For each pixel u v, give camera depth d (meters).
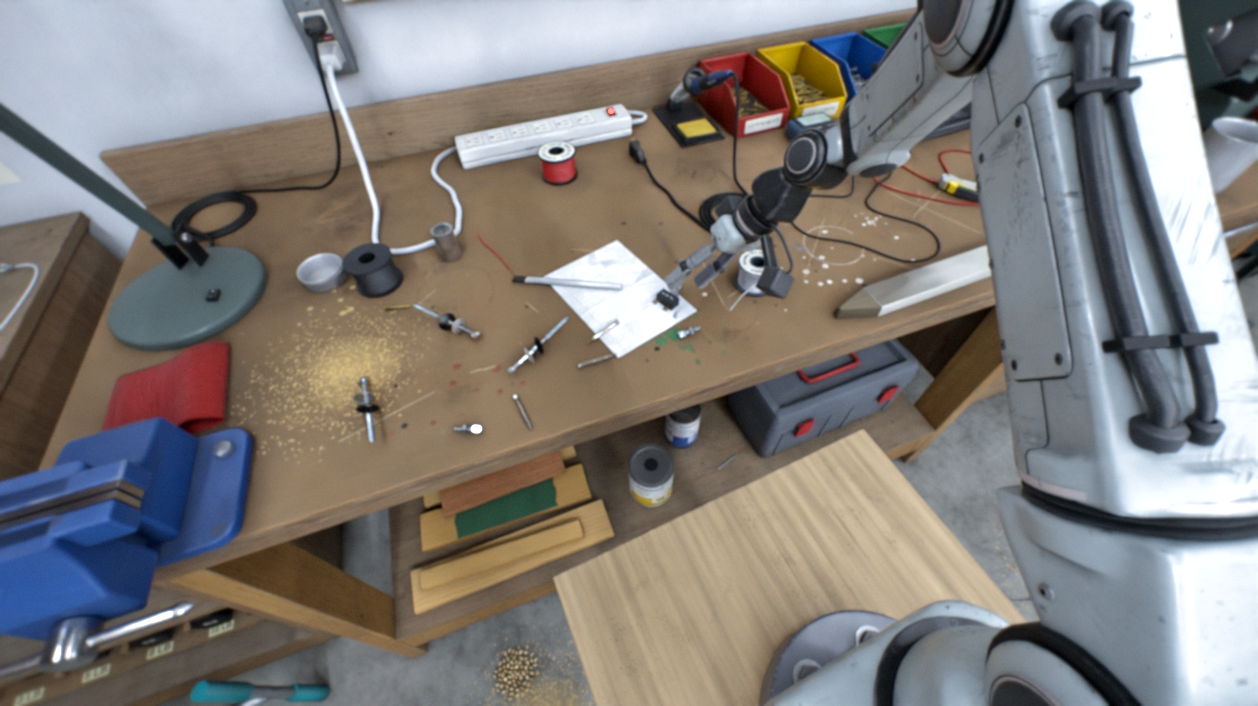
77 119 0.719
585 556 1.122
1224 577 0.138
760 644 0.442
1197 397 0.144
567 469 1.233
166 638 1.104
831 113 0.925
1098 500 0.154
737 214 0.514
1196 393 0.145
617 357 0.594
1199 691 0.139
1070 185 0.162
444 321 0.612
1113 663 0.157
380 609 1.001
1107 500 0.151
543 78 0.867
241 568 0.643
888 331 0.629
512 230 0.747
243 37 0.715
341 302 0.660
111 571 0.383
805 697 0.268
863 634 0.402
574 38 0.869
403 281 0.683
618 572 0.482
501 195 0.803
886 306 0.613
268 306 0.658
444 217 0.770
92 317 0.775
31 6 0.623
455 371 0.586
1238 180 0.788
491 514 1.167
